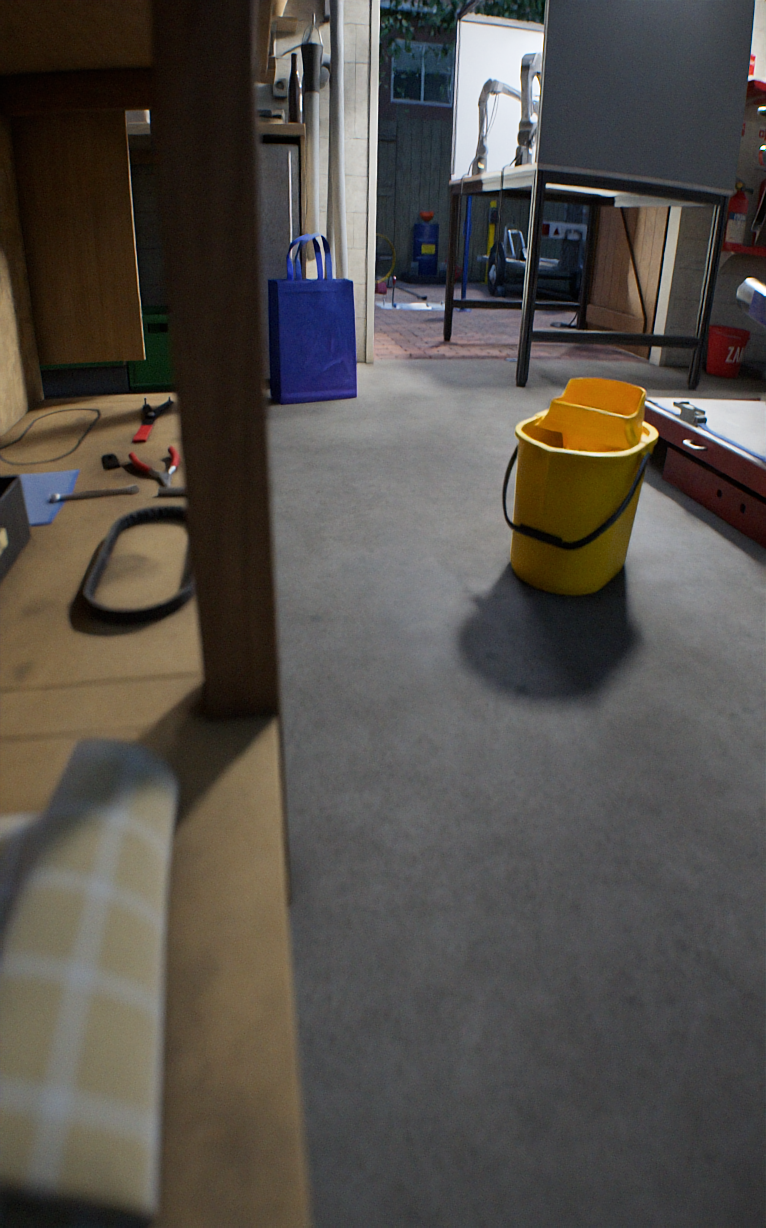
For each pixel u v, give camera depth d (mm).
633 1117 510
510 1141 497
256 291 438
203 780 508
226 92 386
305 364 2546
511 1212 454
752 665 1094
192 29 368
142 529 914
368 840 761
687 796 831
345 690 1004
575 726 947
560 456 1179
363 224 3119
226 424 470
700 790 840
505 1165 482
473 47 3540
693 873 726
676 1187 461
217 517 497
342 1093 528
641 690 1026
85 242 1486
